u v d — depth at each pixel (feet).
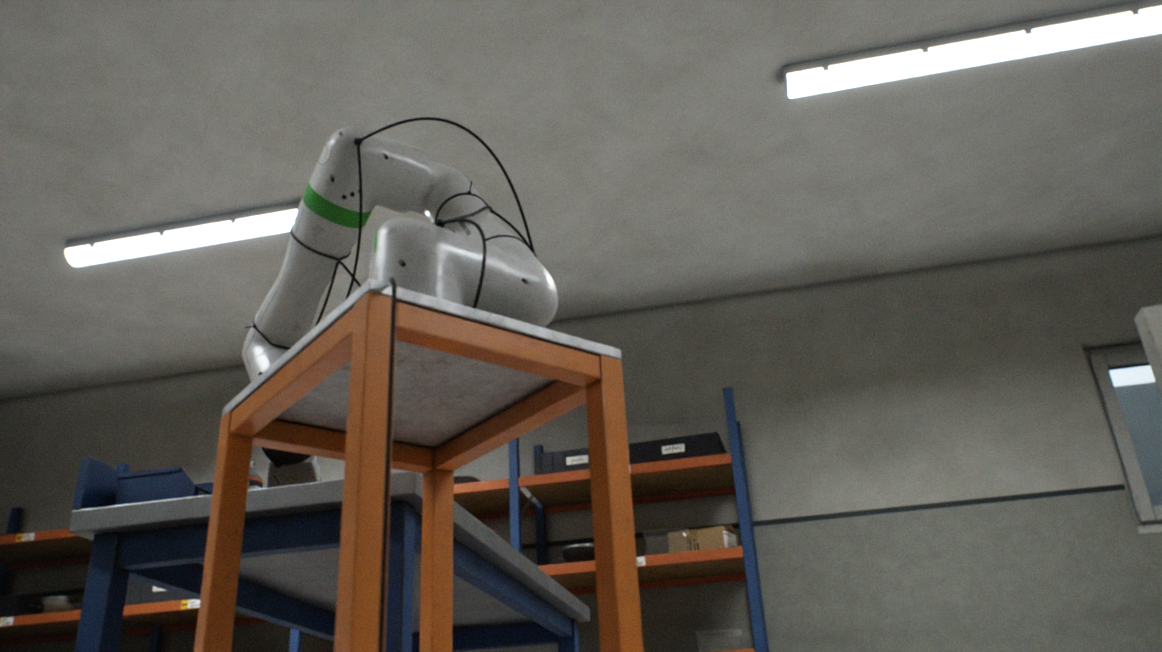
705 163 13.075
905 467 14.764
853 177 13.532
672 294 16.439
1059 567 13.708
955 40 10.985
